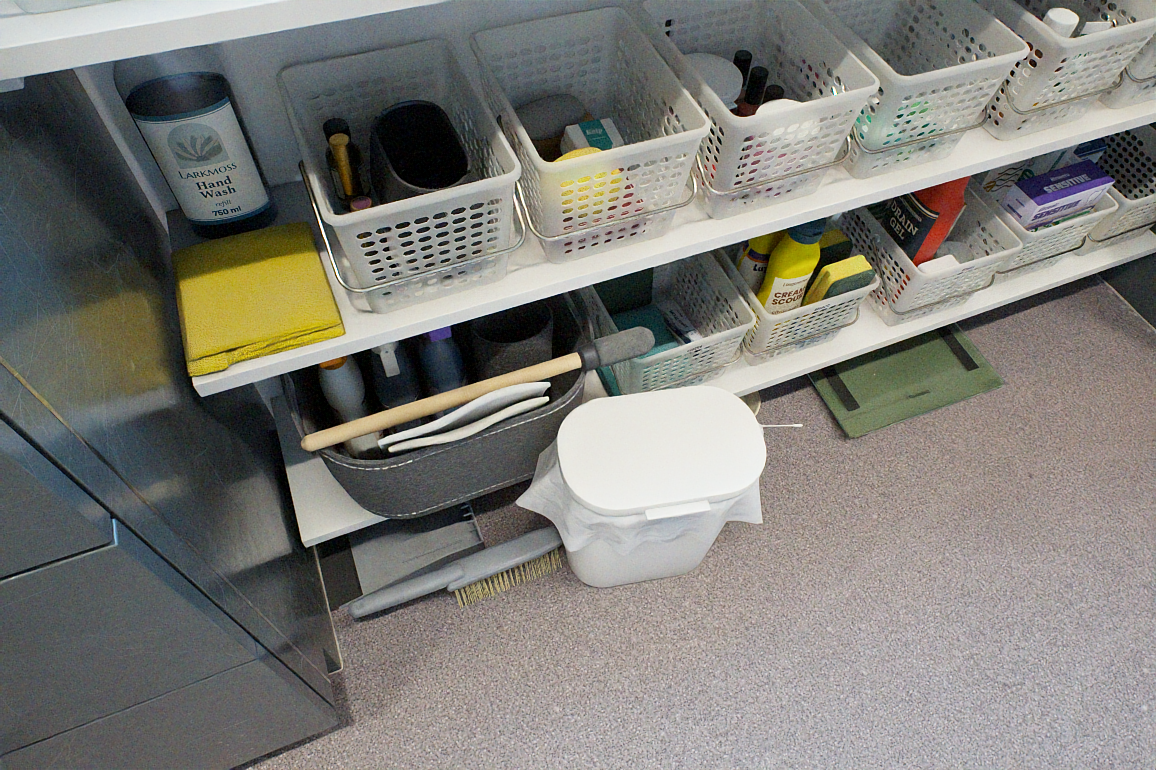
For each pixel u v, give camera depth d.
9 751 0.552
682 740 0.931
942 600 1.048
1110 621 1.042
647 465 0.814
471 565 0.979
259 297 0.677
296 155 0.757
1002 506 1.133
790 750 0.931
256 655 0.603
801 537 1.091
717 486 0.804
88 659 0.490
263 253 0.701
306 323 0.660
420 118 0.694
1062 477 1.166
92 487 0.393
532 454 0.910
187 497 0.549
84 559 0.402
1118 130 0.908
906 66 0.941
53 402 0.380
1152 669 1.009
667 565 0.992
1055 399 1.247
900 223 1.063
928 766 0.928
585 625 1.005
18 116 0.459
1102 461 1.185
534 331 0.877
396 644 0.980
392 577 1.025
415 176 0.725
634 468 0.811
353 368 0.850
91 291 0.487
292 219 0.748
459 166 0.711
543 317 0.884
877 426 1.180
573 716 0.940
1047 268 1.229
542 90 0.811
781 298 0.999
